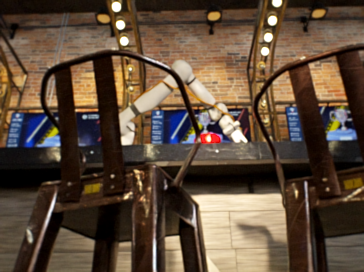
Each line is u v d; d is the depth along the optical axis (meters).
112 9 4.446
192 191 1.596
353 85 0.901
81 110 5.488
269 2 6.437
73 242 1.491
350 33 6.211
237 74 5.798
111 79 0.901
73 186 0.882
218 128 4.857
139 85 5.716
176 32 6.292
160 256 0.731
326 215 0.942
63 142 0.921
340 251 1.455
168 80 1.778
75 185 0.881
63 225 0.979
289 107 4.969
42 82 0.993
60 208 0.874
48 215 0.872
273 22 4.458
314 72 5.790
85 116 4.956
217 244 1.477
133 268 0.712
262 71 5.735
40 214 0.877
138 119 5.002
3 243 1.492
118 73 5.846
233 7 6.517
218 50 6.065
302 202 0.893
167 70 0.943
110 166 0.863
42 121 4.934
